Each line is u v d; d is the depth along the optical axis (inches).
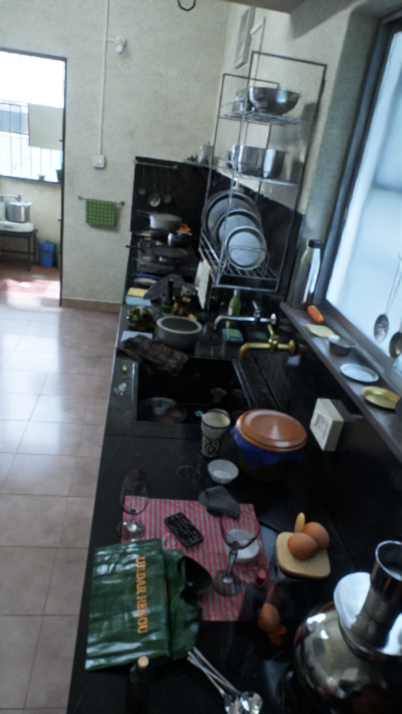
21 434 102.04
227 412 78.59
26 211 201.62
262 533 43.56
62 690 56.93
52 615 65.63
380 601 26.58
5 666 58.49
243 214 77.08
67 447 100.20
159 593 34.74
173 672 30.99
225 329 88.43
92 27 138.72
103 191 159.16
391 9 49.60
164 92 148.10
